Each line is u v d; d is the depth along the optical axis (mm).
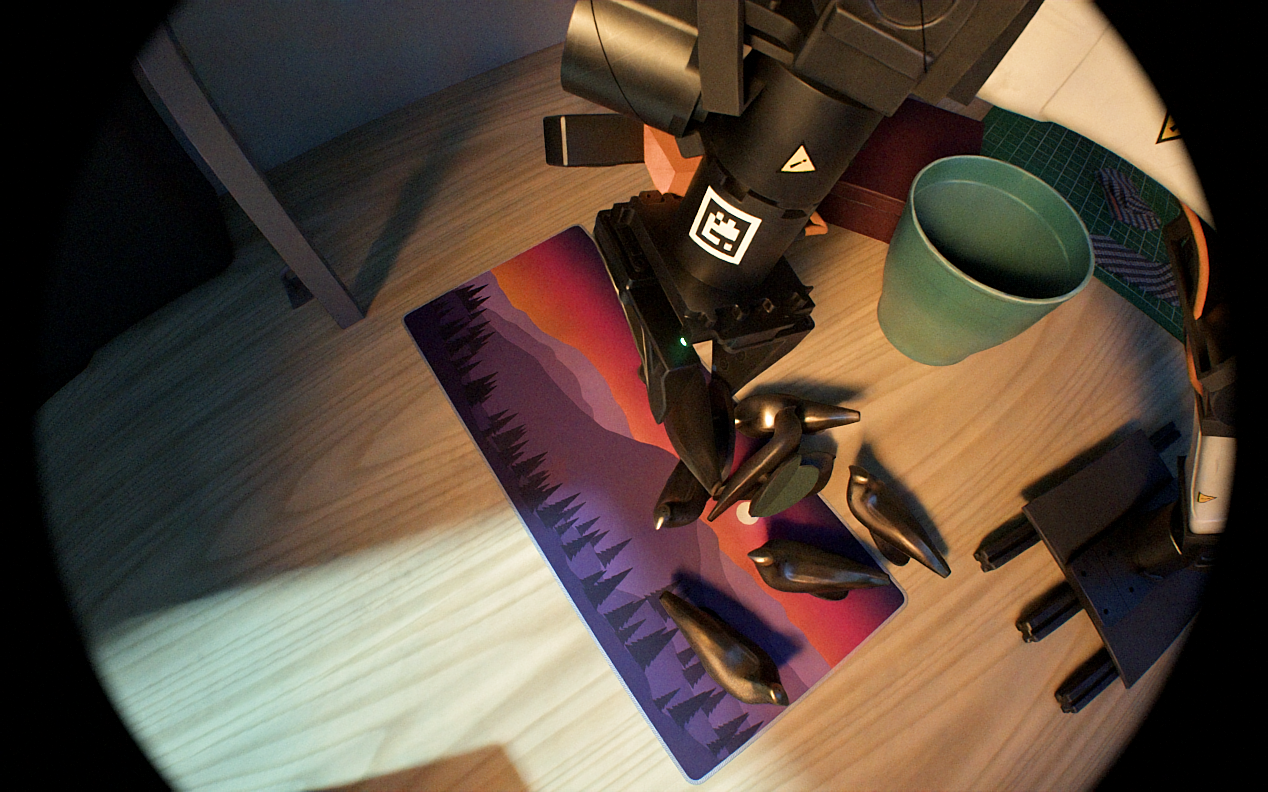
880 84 148
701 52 168
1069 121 147
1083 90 135
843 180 603
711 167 220
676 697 429
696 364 263
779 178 202
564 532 493
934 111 664
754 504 451
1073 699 395
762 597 463
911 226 452
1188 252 222
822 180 203
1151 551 405
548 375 569
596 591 469
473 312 608
